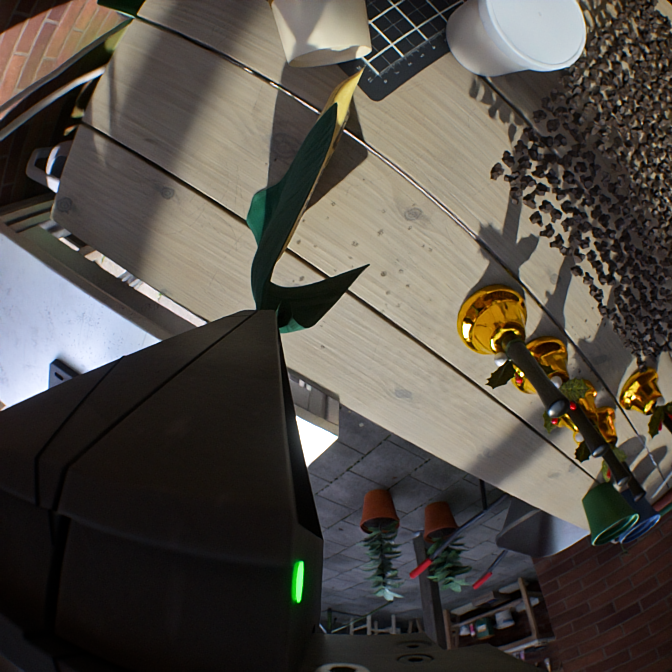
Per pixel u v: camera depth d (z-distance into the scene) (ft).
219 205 0.883
